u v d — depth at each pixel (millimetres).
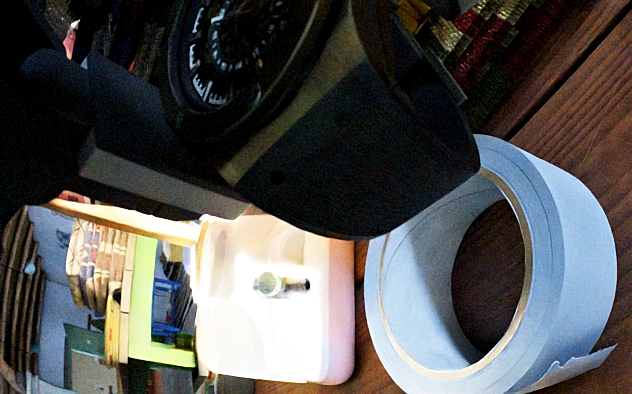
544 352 113
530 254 124
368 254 199
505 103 211
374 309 184
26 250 3894
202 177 56
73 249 990
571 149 171
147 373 1056
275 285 265
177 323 4623
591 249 127
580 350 130
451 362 160
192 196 57
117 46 144
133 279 1096
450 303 205
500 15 176
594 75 167
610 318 135
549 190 124
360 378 254
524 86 202
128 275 1055
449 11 66
